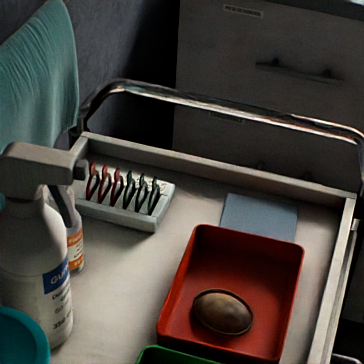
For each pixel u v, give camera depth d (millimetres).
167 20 1515
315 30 1340
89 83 1179
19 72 750
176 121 1551
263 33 1372
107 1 1162
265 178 937
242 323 780
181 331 776
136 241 870
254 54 1405
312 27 1338
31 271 669
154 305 802
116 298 805
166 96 994
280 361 762
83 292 807
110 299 803
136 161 974
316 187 931
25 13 903
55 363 737
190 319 788
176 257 856
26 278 673
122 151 969
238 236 856
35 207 645
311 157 1521
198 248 864
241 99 1476
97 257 846
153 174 960
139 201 895
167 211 911
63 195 642
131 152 966
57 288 700
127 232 879
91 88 1193
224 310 783
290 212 917
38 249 657
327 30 1334
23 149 620
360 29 1316
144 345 763
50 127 839
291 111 1464
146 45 1420
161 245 868
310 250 882
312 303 822
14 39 762
